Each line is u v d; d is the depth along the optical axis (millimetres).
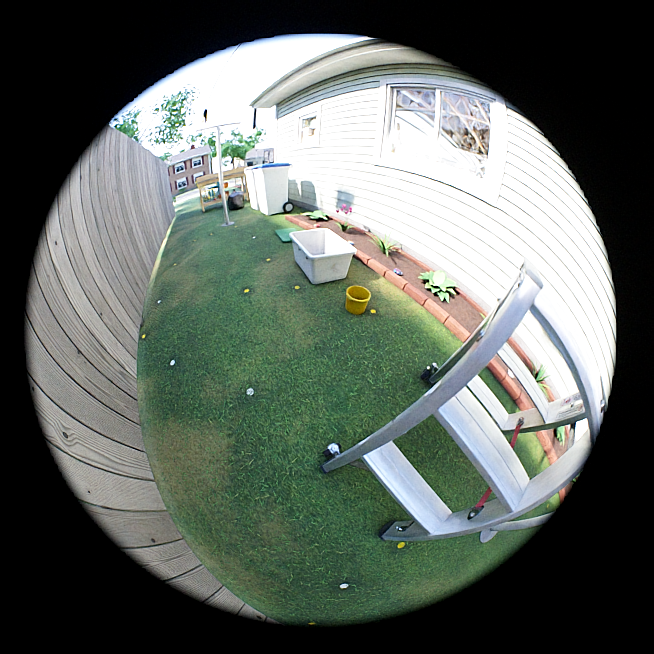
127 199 717
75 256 214
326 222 2239
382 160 1322
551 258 477
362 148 1398
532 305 135
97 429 224
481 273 1149
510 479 129
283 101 1510
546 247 488
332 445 593
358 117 1103
